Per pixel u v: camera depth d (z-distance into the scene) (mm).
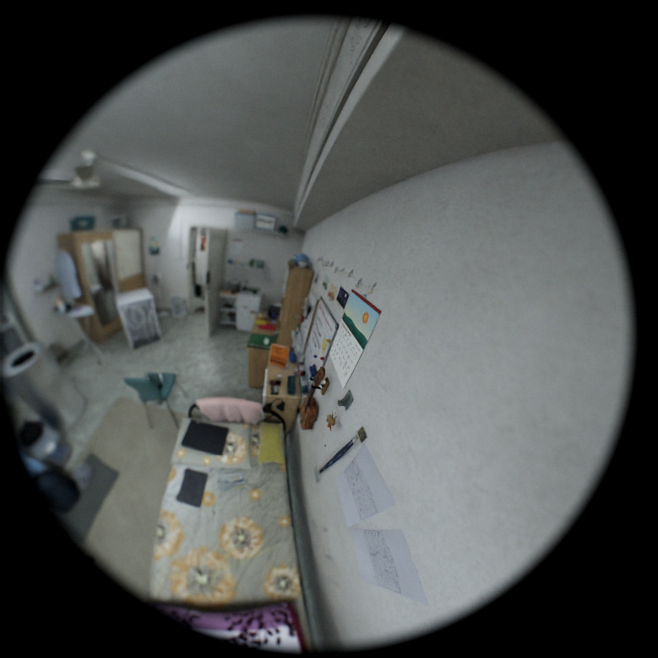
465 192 187
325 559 404
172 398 1538
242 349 2809
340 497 450
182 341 2451
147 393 995
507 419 124
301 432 1213
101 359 1343
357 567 234
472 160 146
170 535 331
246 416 1183
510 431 114
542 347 97
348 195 660
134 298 1668
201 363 2208
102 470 488
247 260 2966
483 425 157
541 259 91
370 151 279
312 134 495
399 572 129
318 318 1118
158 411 1309
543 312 96
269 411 1230
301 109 338
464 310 224
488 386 166
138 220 1826
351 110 154
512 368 135
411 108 106
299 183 1224
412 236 353
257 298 2968
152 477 750
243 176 1190
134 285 2223
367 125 186
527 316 119
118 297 1536
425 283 317
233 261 2909
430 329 298
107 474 497
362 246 627
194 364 2138
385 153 267
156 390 1043
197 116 298
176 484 616
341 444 576
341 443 577
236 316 3135
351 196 662
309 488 830
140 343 1918
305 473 959
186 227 2286
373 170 372
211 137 501
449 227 243
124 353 1669
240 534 513
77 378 892
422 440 259
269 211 2526
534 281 106
